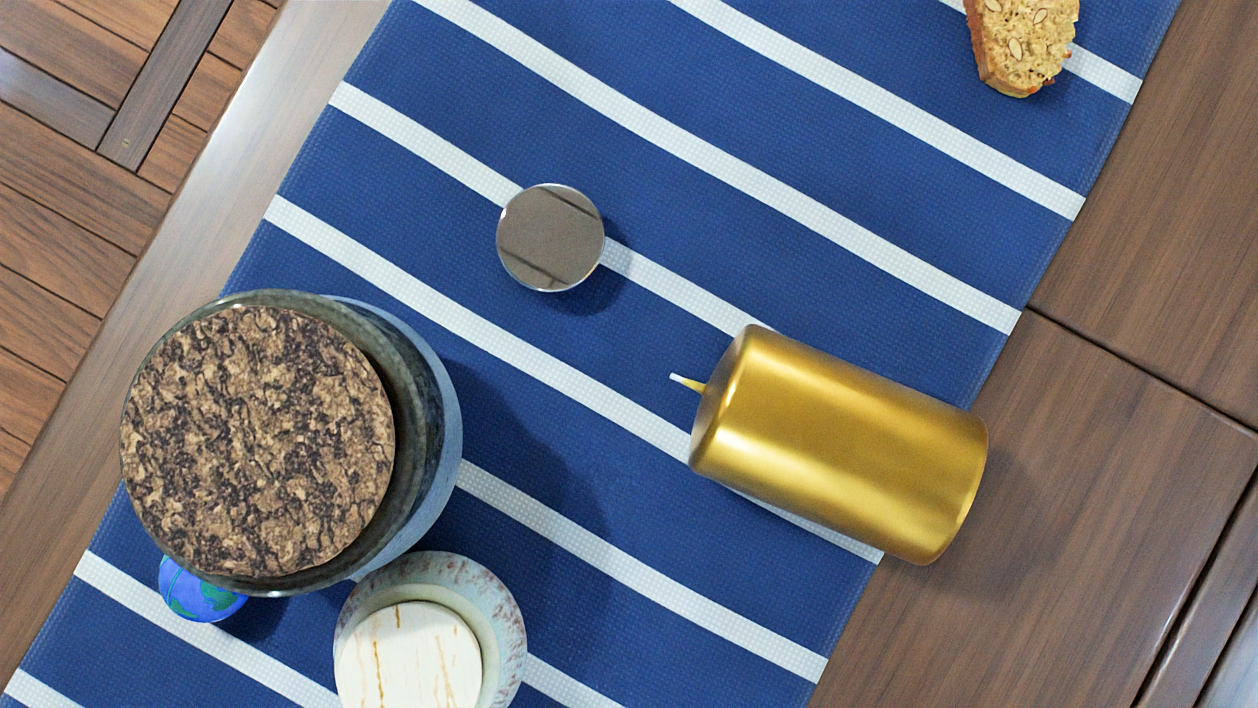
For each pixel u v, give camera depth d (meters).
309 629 0.553
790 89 0.562
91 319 1.443
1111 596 0.556
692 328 0.558
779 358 0.496
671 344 0.558
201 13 1.456
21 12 1.456
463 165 0.560
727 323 0.558
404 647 0.476
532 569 0.554
